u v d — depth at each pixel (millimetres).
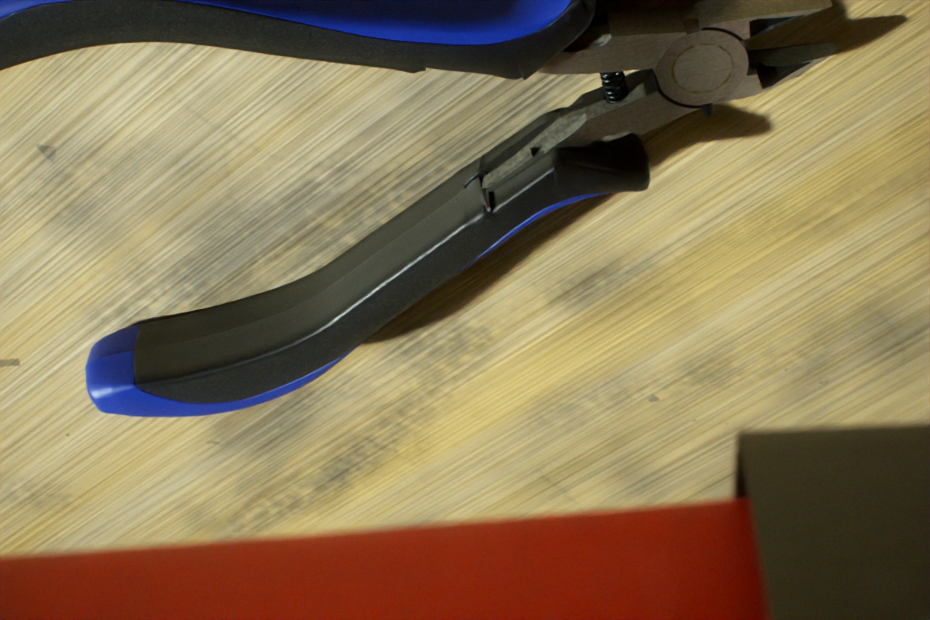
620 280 280
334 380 295
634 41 233
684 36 233
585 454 313
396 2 226
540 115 254
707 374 298
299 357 268
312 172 260
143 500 318
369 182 262
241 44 224
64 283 275
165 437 305
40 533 324
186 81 246
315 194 263
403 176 262
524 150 249
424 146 257
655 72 241
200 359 272
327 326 264
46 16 218
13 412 298
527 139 250
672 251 276
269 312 273
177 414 276
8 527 323
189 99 248
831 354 296
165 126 252
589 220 270
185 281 276
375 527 327
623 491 322
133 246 270
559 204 250
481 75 248
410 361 292
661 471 318
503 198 249
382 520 325
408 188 263
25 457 307
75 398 296
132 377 272
